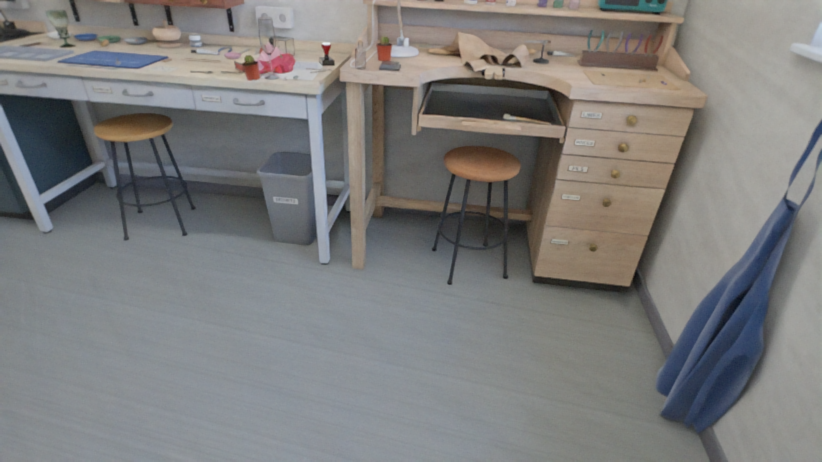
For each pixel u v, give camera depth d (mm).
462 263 2322
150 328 1871
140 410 1556
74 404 1566
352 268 2254
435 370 1746
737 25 1599
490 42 2163
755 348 1268
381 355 1798
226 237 2436
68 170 2656
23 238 2360
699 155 1762
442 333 1910
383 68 1741
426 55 1987
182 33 2334
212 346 1804
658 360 1830
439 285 2170
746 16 1551
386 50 1840
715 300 1448
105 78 1911
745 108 1504
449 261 2332
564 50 2139
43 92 1981
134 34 2369
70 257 2242
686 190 1834
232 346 1808
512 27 2138
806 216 1195
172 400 1593
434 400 1634
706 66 1780
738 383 1393
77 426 1498
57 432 1478
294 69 1980
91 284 2083
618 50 2110
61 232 2417
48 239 2361
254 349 1799
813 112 1208
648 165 1794
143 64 1931
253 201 2766
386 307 2029
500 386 1695
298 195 2231
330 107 2452
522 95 2190
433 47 2115
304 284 2139
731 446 1397
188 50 2205
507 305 2070
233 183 2778
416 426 1545
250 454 1441
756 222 1390
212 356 1762
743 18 1567
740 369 1385
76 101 2631
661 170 1798
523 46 1822
